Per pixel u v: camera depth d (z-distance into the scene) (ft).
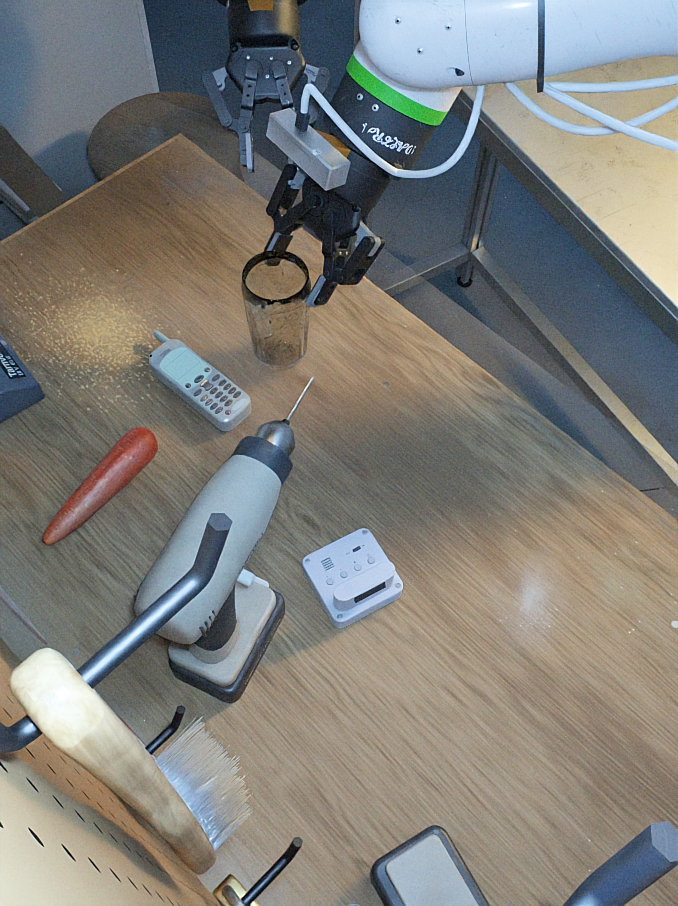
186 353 3.358
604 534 3.102
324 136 2.719
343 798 2.651
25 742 0.644
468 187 8.095
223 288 3.628
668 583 3.015
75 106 6.761
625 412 6.339
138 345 3.476
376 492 3.169
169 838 1.020
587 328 7.303
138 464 3.097
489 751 2.727
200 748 1.070
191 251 3.726
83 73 6.622
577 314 7.375
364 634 2.906
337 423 3.312
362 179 2.817
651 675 2.854
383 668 2.850
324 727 2.754
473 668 2.856
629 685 2.837
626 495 3.181
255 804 2.638
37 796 0.705
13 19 5.945
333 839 2.594
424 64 2.193
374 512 3.129
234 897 1.615
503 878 2.550
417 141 2.748
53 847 0.588
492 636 2.910
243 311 3.570
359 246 2.909
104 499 3.052
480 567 3.032
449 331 7.262
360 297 3.617
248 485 2.293
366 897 2.519
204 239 3.761
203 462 3.218
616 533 3.105
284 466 2.384
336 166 2.598
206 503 2.261
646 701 2.812
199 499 2.289
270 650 2.873
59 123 6.755
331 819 2.621
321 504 3.141
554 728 2.765
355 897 2.519
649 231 3.825
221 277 3.657
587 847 2.595
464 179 8.145
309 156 2.633
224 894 1.630
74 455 3.223
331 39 9.130
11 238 3.744
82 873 0.615
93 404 3.335
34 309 3.556
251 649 2.698
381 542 3.072
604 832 2.616
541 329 6.701
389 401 3.365
